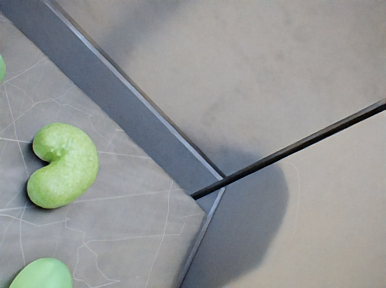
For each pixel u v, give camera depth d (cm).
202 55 20.3
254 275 16.5
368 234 13.9
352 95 18.9
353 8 16.9
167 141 24.3
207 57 20.3
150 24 20.4
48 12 22.0
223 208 22.4
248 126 21.8
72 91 17.8
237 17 18.7
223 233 20.5
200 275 19.3
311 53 18.4
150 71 21.9
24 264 14.2
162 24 20.1
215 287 17.8
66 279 13.5
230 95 21.1
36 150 15.3
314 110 19.9
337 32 17.6
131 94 23.2
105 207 16.7
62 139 15.3
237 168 23.6
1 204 14.4
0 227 14.2
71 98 17.7
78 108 17.7
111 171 17.5
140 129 24.5
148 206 18.0
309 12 17.5
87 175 15.3
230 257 18.6
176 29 20.0
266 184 21.0
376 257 13.0
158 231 17.8
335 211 15.9
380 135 17.3
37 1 21.9
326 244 14.9
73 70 23.7
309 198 17.6
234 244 19.1
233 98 21.1
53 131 15.4
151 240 17.5
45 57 17.7
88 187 15.6
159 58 21.3
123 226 16.9
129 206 17.4
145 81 22.4
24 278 13.0
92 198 16.5
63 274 13.5
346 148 18.4
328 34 17.7
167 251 17.7
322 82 19.0
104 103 24.3
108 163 17.6
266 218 18.8
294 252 15.8
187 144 24.0
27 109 16.3
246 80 20.3
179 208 19.0
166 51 20.9
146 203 18.0
